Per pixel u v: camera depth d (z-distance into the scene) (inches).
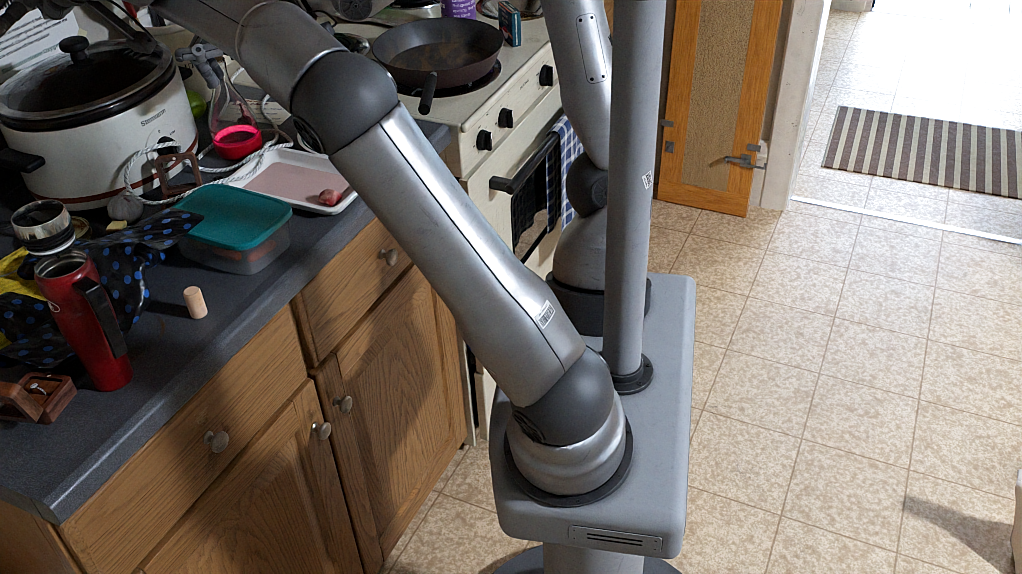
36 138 50.25
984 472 80.53
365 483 64.98
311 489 57.77
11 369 43.35
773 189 113.61
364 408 61.29
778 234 110.91
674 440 43.14
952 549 74.34
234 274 48.78
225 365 46.11
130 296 44.57
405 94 65.40
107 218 53.77
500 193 70.29
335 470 59.51
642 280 42.18
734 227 112.48
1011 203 114.30
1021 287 100.94
